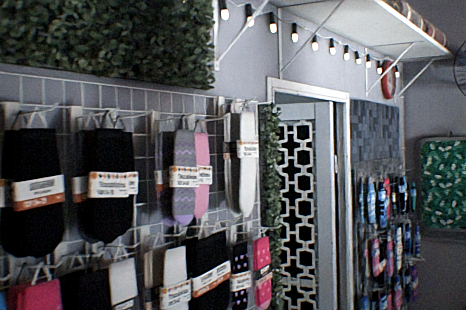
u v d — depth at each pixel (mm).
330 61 2490
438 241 3543
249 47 1846
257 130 1820
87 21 1175
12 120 1003
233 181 1582
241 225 1785
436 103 3530
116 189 1108
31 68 1087
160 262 1292
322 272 2679
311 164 2699
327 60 2458
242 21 1808
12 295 970
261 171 1908
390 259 2940
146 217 1380
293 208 2752
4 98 1034
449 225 3470
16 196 934
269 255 1767
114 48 1240
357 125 2788
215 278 1453
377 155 3080
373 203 2690
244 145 1554
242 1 1810
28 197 950
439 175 3491
